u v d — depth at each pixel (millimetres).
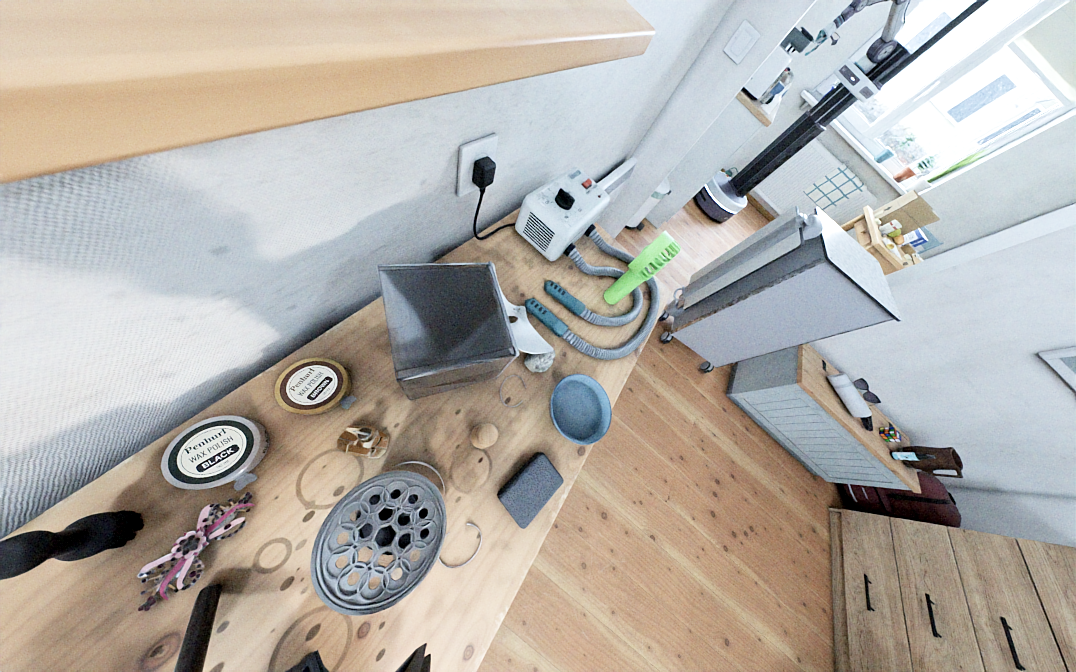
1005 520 1440
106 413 245
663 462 1378
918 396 1429
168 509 269
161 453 281
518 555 369
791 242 1056
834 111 1953
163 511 268
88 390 222
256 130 73
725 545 1332
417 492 231
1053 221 901
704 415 1620
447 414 402
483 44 109
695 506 1351
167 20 58
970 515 1536
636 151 1411
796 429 1595
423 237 446
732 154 1664
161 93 57
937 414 1435
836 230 1148
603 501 1180
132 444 288
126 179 162
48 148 51
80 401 223
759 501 1527
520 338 453
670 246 507
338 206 285
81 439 244
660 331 1758
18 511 244
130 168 160
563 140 617
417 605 312
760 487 1571
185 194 187
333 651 275
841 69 1781
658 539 1211
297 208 253
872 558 1431
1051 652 960
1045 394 1149
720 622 1175
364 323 406
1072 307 961
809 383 1383
